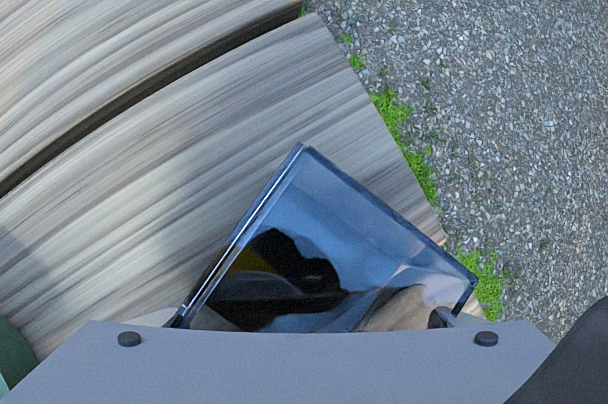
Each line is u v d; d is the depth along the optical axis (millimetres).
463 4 1082
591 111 1153
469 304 226
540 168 1095
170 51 204
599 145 1151
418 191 224
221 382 80
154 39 203
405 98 1029
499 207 1062
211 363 88
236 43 230
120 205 196
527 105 1099
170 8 205
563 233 1101
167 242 200
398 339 101
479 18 1089
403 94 1029
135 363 84
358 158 219
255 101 211
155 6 204
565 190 1110
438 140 1039
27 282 184
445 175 1037
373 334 104
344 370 87
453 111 1052
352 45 1013
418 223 223
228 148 207
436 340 99
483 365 84
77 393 68
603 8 1213
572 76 1145
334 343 100
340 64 220
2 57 186
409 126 1027
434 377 81
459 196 1041
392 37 1034
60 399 65
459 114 1054
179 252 200
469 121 1059
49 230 188
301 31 217
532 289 1071
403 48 1037
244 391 77
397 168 222
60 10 193
